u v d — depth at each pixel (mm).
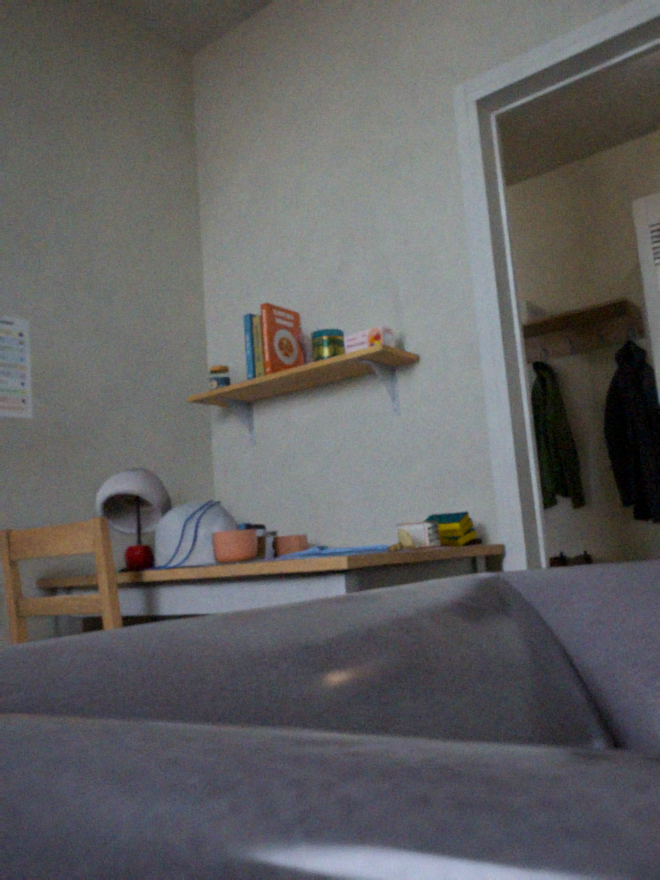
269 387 2494
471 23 2261
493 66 2207
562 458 3902
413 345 2310
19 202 2336
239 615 421
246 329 2501
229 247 2831
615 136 3902
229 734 130
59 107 2504
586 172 4089
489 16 2226
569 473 3904
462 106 2245
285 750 118
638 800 86
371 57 2483
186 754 124
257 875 100
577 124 3761
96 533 1756
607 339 3943
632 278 3904
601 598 658
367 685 383
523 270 4274
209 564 1892
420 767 104
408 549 1786
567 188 4148
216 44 2952
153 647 341
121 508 2280
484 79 2206
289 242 2649
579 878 81
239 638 378
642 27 1955
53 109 2485
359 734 125
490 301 2146
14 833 126
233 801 109
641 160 3916
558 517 4056
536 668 523
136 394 2578
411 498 2278
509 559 2060
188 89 2998
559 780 93
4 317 2239
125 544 2454
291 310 2550
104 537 1753
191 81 3019
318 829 100
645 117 3745
